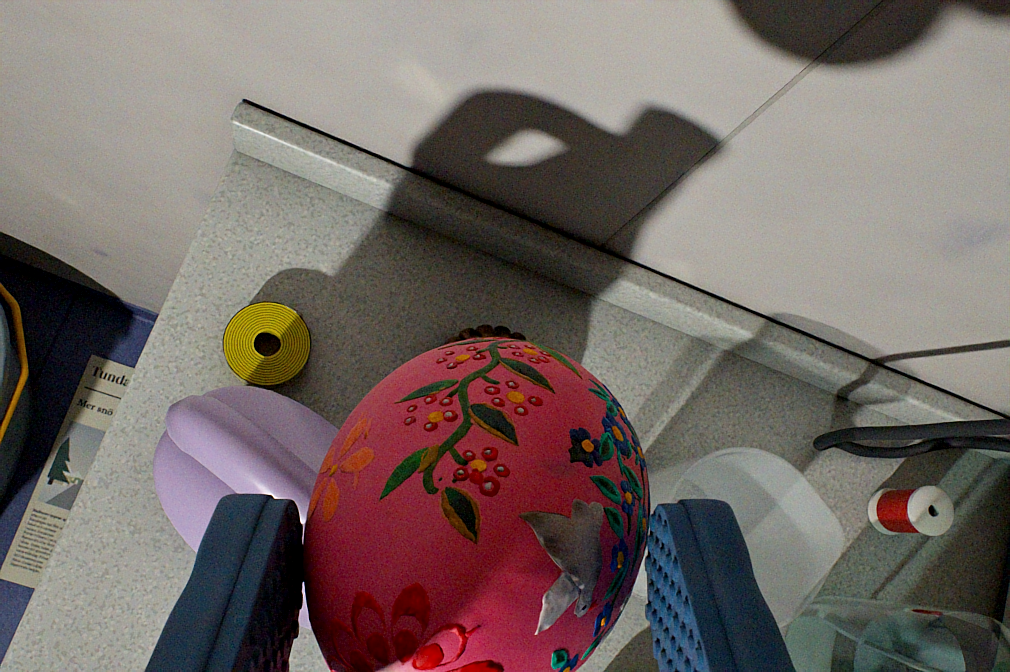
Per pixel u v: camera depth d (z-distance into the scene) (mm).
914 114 327
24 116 646
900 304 472
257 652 122
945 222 386
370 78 431
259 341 513
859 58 309
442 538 131
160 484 355
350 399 519
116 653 469
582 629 140
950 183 359
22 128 673
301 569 153
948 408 557
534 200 499
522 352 162
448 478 136
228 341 494
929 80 307
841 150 362
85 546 475
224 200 523
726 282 517
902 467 588
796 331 552
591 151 427
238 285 516
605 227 501
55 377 1234
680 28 324
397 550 131
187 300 509
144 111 563
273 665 133
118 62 508
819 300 499
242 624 119
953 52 292
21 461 1206
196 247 515
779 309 529
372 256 537
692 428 561
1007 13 270
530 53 369
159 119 567
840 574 565
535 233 518
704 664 117
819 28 301
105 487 482
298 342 502
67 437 1222
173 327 505
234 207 524
